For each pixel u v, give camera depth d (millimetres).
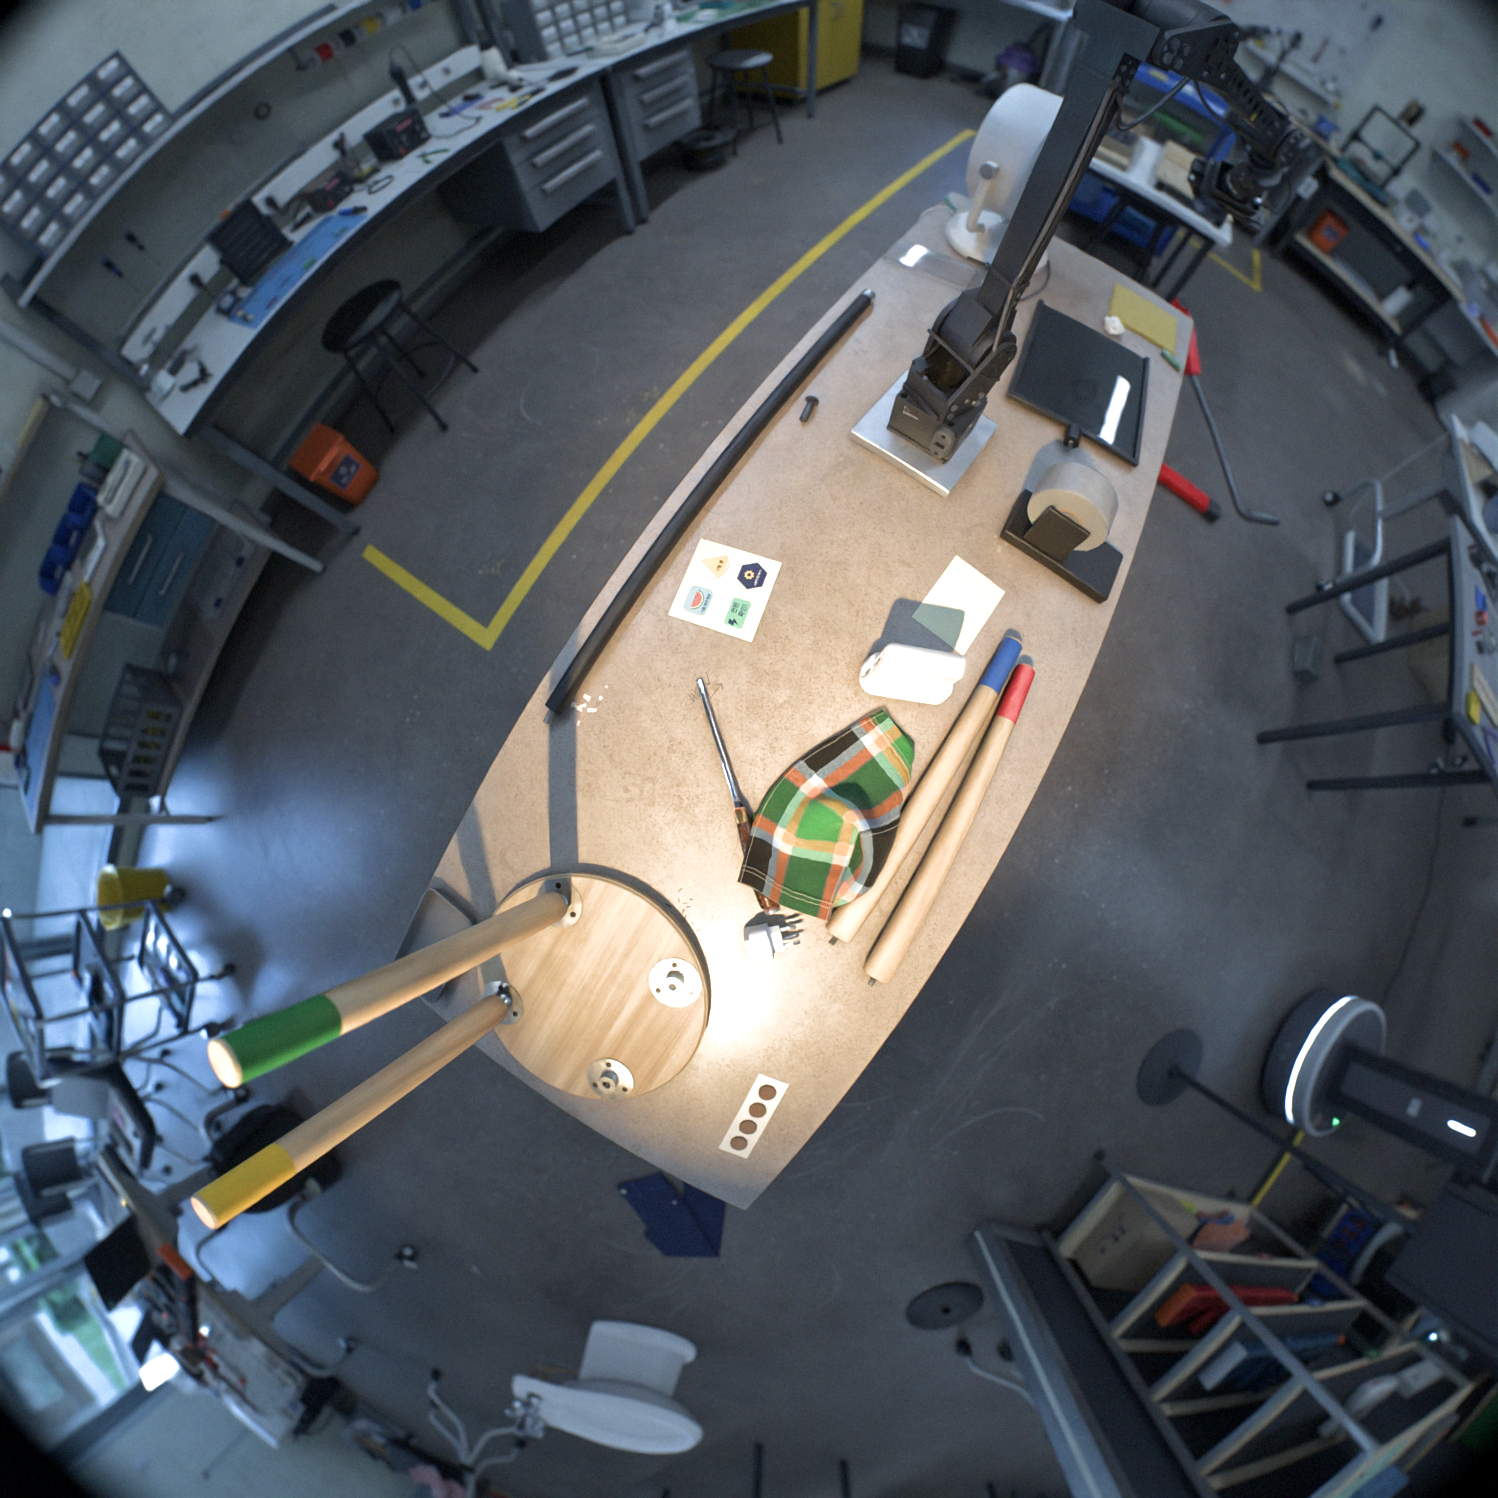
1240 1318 375
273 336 791
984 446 633
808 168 1685
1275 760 1253
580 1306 1050
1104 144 894
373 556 1435
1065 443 633
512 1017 528
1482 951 1030
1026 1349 608
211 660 1180
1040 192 282
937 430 559
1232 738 1270
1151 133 1002
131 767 997
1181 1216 806
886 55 2011
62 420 535
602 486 1431
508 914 426
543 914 475
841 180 1663
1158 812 1251
